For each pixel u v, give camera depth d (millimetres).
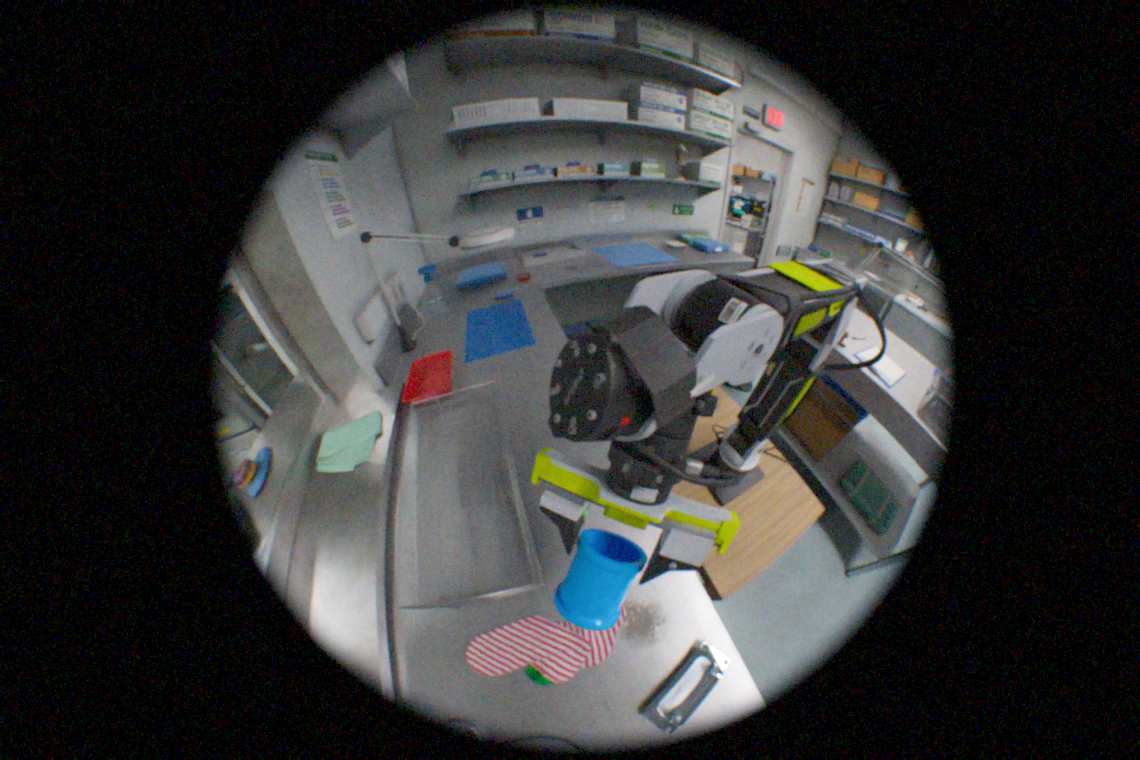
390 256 918
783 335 138
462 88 850
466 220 1420
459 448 564
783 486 456
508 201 1438
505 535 416
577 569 206
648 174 1406
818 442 1032
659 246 1819
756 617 753
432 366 787
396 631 256
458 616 297
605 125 1131
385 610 279
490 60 756
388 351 771
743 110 1284
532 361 795
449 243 723
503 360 807
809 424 1087
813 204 2153
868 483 822
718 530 167
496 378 744
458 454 551
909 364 691
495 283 1340
